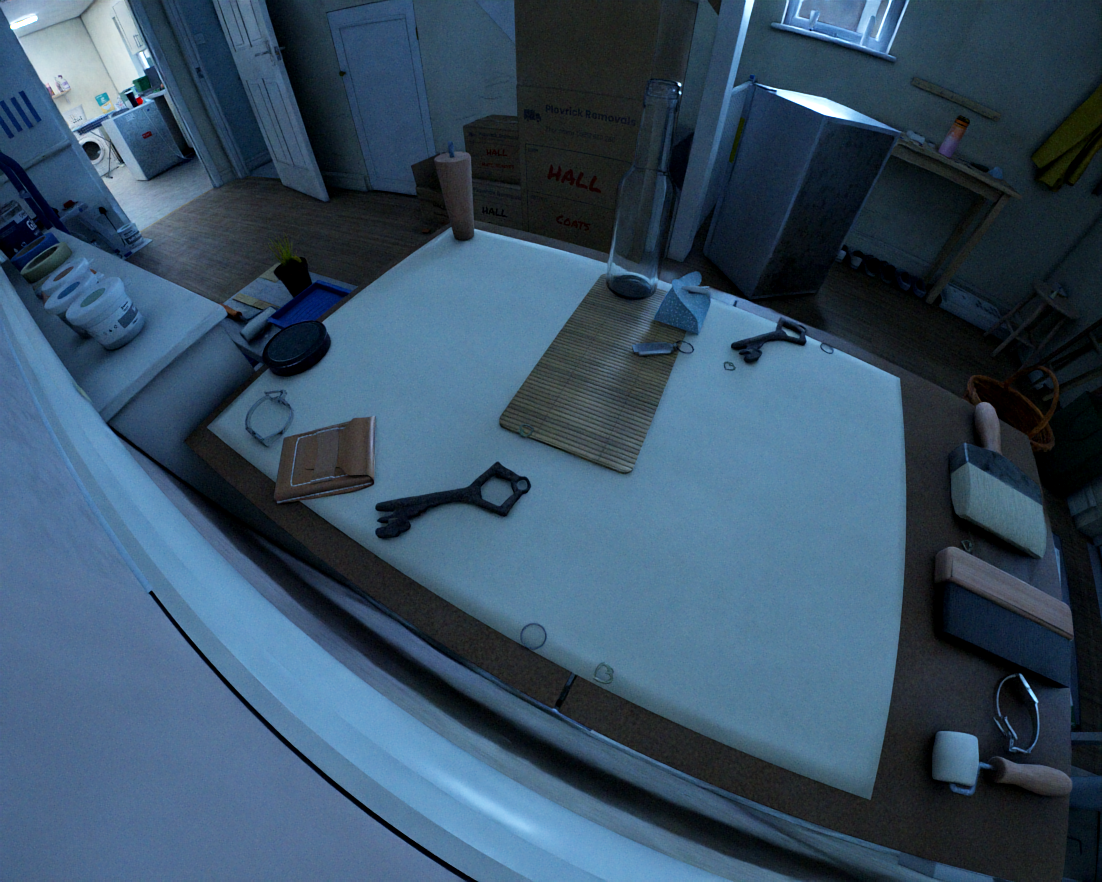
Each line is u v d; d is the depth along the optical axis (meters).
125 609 0.087
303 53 1.696
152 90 3.138
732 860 0.199
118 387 0.293
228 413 0.390
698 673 0.270
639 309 0.488
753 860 0.216
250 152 2.880
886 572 0.311
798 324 0.489
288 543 0.612
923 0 1.057
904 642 0.276
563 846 0.092
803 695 0.258
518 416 0.388
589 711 0.255
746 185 1.494
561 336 0.454
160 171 3.410
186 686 0.080
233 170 2.811
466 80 1.582
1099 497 1.042
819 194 1.306
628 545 0.324
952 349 1.692
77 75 3.163
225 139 2.532
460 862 0.078
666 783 0.499
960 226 1.676
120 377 0.301
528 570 0.311
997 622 0.262
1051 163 1.199
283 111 1.870
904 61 1.310
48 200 1.636
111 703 0.053
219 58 2.164
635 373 0.425
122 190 3.307
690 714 0.254
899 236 1.992
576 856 0.090
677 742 0.244
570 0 0.870
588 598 0.300
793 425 0.400
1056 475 1.175
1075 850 0.529
